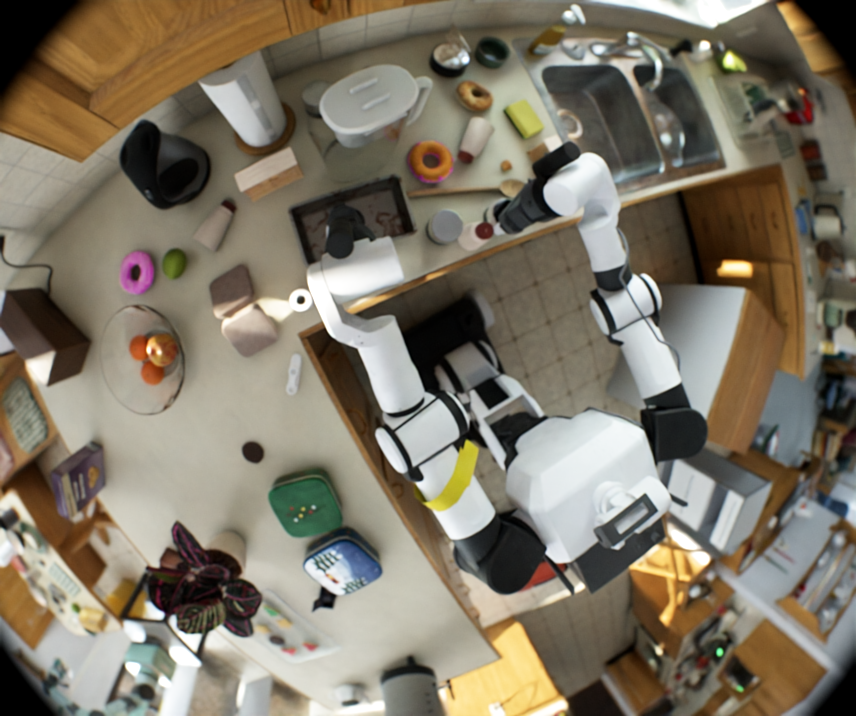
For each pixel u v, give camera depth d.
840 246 1.085
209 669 1.811
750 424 1.420
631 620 2.725
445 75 0.664
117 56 0.118
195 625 0.528
